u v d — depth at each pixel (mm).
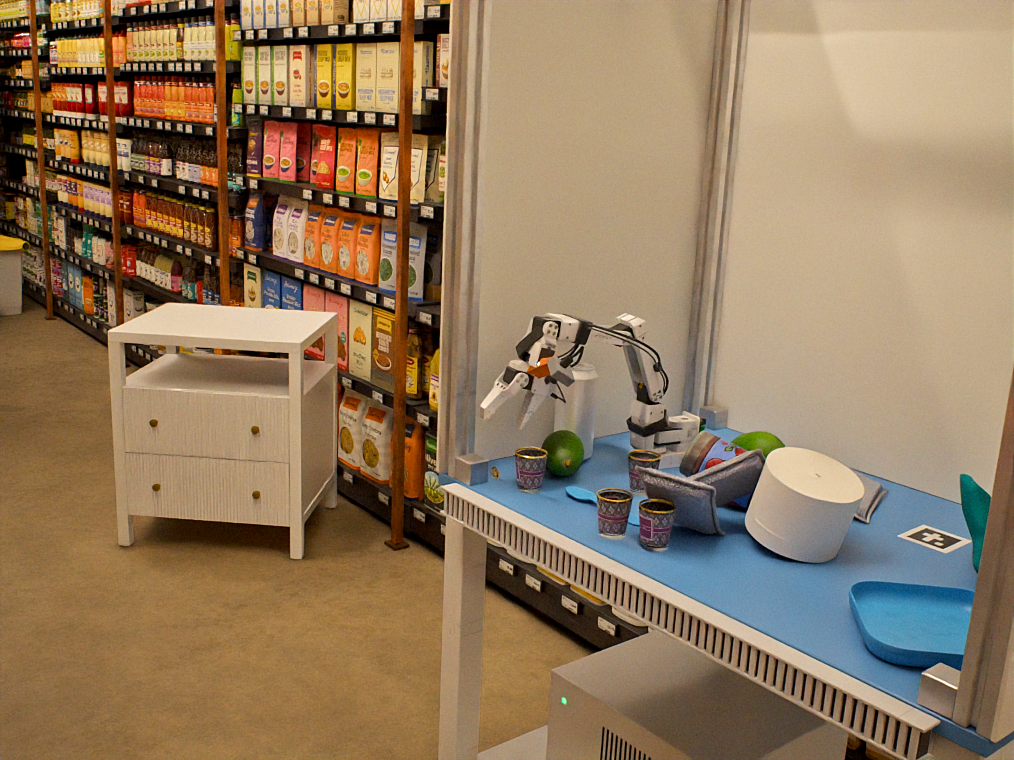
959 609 1299
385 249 3341
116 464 3179
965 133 1585
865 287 1749
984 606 1014
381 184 3297
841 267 1779
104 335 5663
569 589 2791
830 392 1827
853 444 1805
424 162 3129
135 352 5267
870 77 1693
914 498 1683
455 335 1621
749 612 1272
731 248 1952
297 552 3207
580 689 1731
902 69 1649
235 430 3124
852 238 1756
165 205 4783
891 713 1074
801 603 1302
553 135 1695
